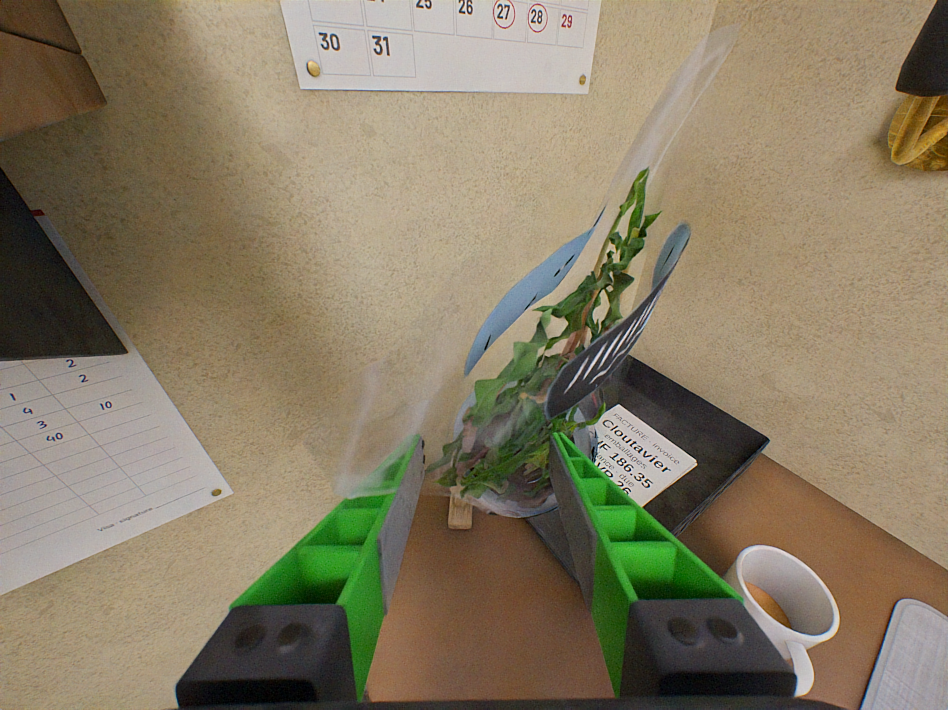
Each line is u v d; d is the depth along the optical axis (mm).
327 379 395
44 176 217
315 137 283
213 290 294
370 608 78
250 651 57
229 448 369
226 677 53
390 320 404
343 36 262
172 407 318
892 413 437
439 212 374
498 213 416
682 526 421
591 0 353
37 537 308
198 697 54
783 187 453
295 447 415
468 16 301
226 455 371
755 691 55
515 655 367
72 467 298
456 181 368
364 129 299
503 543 457
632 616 64
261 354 341
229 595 469
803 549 458
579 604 404
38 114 109
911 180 368
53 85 133
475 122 349
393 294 390
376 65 281
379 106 297
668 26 423
